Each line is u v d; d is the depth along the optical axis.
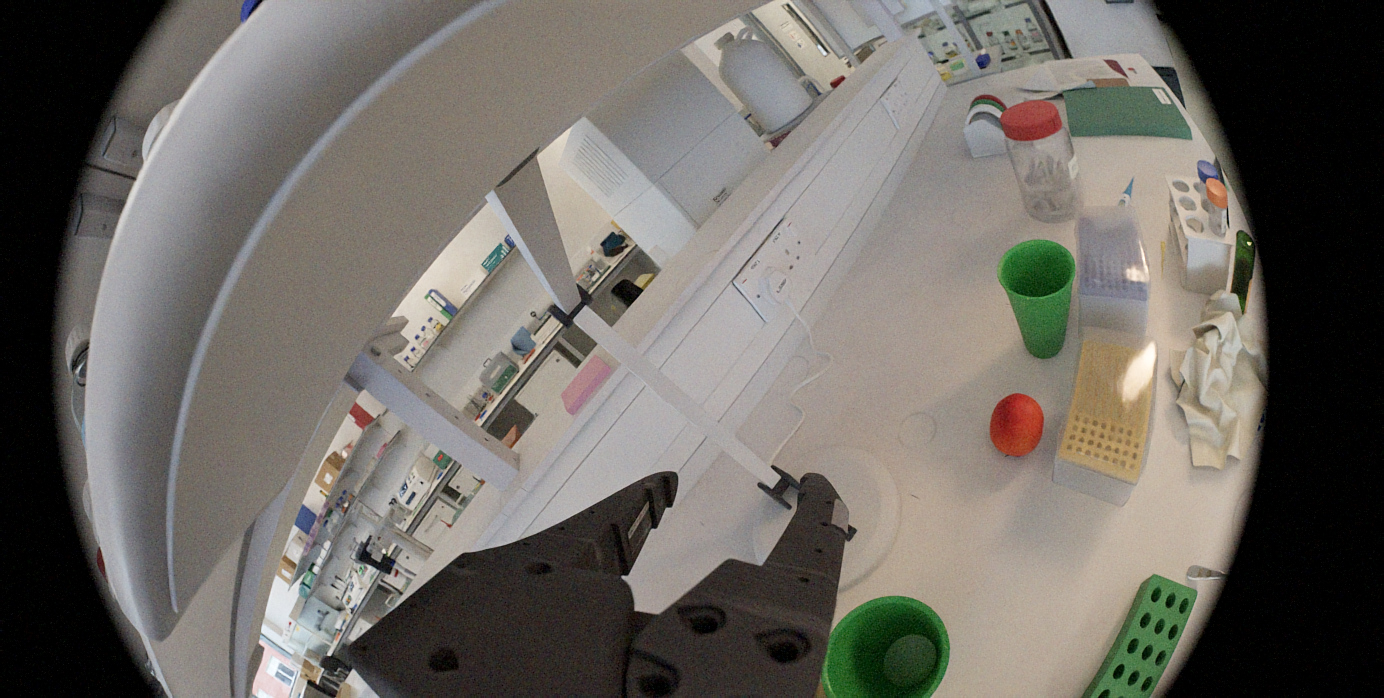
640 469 0.498
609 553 0.078
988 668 0.128
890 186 0.627
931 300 0.414
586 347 3.519
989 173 0.434
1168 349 0.101
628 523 0.085
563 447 0.420
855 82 0.606
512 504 0.405
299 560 2.207
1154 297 0.126
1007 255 0.242
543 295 3.250
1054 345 0.219
